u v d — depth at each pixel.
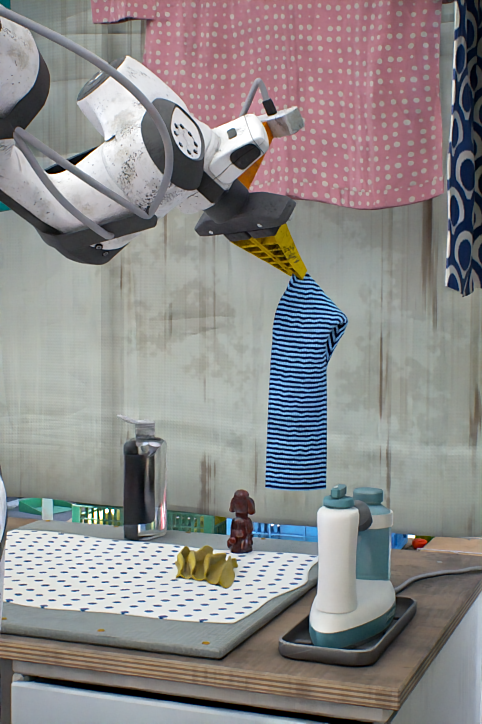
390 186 1.518
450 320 1.649
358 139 1.533
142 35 1.816
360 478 1.727
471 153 0.887
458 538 3.742
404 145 1.514
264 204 1.280
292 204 1.272
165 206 1.167
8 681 1.439
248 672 1.069
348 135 1.542
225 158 1.246
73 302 1.872
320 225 1.728
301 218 1.733
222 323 1.783
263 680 1.063
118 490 1.856
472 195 0.890
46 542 1.563
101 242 1.185
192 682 1.089
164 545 1.543
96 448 1.866
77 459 1.884
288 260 1.350
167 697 1.495
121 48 1.825
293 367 1.372
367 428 1.719
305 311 1.376
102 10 1.668
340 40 1.539
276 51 1.566
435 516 1.671
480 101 1.000
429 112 1.518
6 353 1.930
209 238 1.787
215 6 1.602
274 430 1.389
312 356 1.366
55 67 1.862
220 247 1.777
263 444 1.762
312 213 1.730
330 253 1.726
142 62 1.647
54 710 1.152
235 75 1.603
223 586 1.317
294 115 1.320
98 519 3.897
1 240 1.924
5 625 1.179
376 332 1.703
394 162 1.513
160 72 1.636
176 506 1.836
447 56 1.632
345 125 1.542
